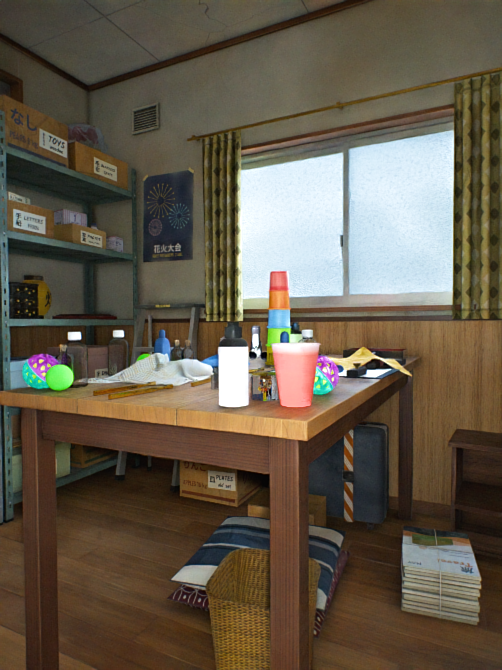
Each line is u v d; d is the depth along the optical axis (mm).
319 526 1694
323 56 2230
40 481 1057
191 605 1376
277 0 2155
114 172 2615
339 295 2349
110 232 2884
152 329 2752
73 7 2195
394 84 2085
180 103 2617
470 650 1213
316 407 826
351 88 2173
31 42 2465
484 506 1646
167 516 2068
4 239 1988
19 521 2024
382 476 1883
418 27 2031
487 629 1295
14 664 1172
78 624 1327
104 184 2515
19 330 2510
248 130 2426
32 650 1073
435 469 2050
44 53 2566
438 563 1384
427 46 2017
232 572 1193
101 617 1358
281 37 2326
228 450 834
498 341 1923
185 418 815
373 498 1890
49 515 1080
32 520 1060
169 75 2646
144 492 2365
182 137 2617
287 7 2203
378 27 2109
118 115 2827
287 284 1665
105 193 2733
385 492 1919
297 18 2270
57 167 2236
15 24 2317
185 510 2133
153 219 2726
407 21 2052
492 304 1910
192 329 2478
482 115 1868
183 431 878
